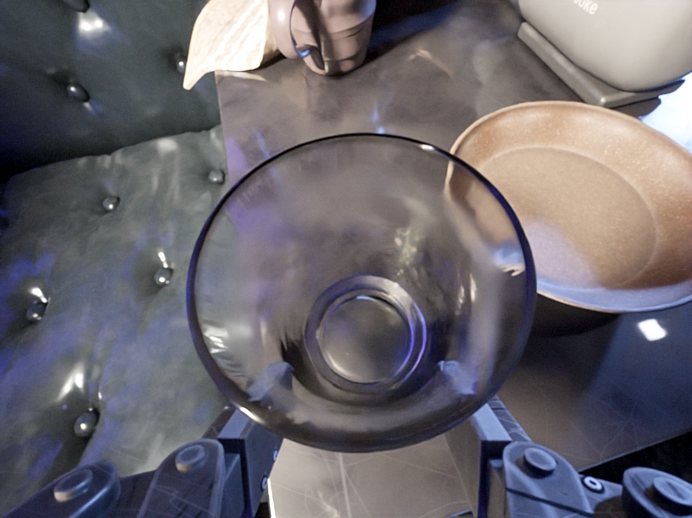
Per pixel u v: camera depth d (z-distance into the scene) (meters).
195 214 0.445
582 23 0.190
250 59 0.269
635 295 0.143
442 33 0.277
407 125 0.224
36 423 0.332
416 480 0.126
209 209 0.448
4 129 0.499
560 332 0.149
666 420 0.130
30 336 0.380
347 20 0.215
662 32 0.162
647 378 0.138
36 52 0.431
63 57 0.444
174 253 0.428
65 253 0.431
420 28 0.283
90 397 0.358
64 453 0.325
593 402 0.135
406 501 0.123
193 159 0.509
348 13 0.210
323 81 0.256
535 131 0.197
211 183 0.501
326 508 0.124
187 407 0.327
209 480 0.052
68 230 0.451
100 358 0.359
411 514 0.121
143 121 0.546
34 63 0.441
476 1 0.298
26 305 0.419
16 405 0.338
